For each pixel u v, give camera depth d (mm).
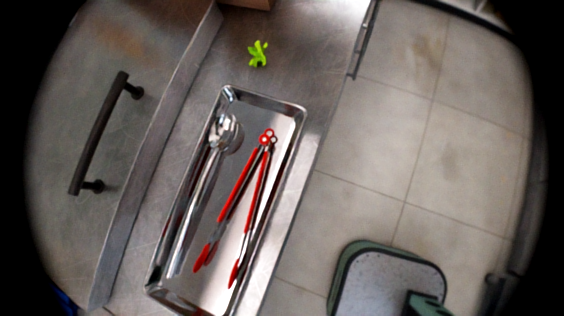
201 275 344
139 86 349
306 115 344
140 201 370
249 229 347
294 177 353
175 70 349
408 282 876
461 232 1111
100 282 326
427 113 1230
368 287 891
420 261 884
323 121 361
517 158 1128
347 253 1008
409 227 1149
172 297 338
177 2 374
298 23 395
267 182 355
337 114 1287
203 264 346
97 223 324
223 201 358
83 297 308
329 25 388
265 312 1162
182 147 382
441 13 1316
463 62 1250
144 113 343
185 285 344
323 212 1211
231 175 364
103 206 327
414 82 1266
